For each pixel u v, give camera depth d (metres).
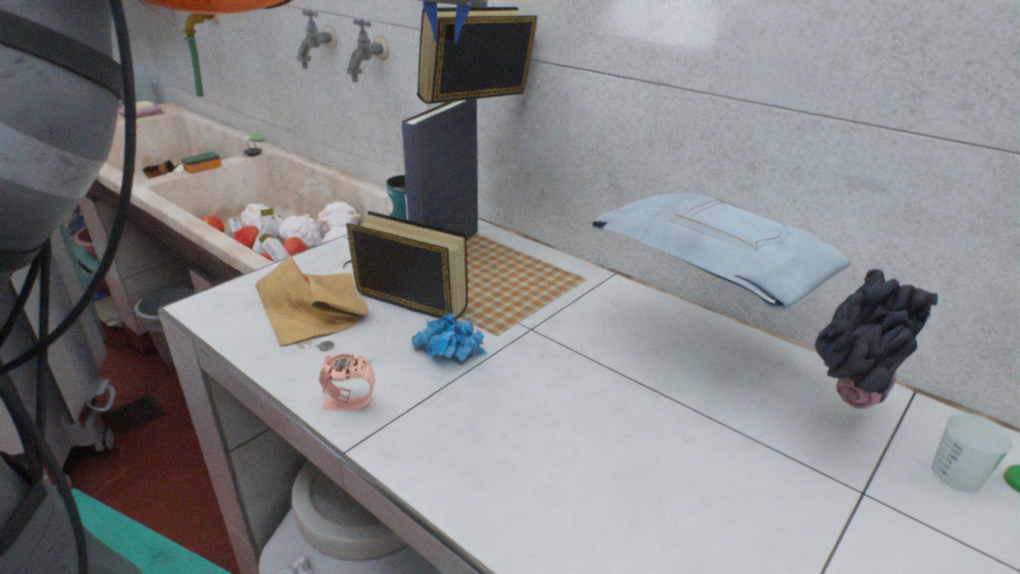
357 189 1.761
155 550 0.771
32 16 0.429
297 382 0.942
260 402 0.937
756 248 0.770
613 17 1.038
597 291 1.177
